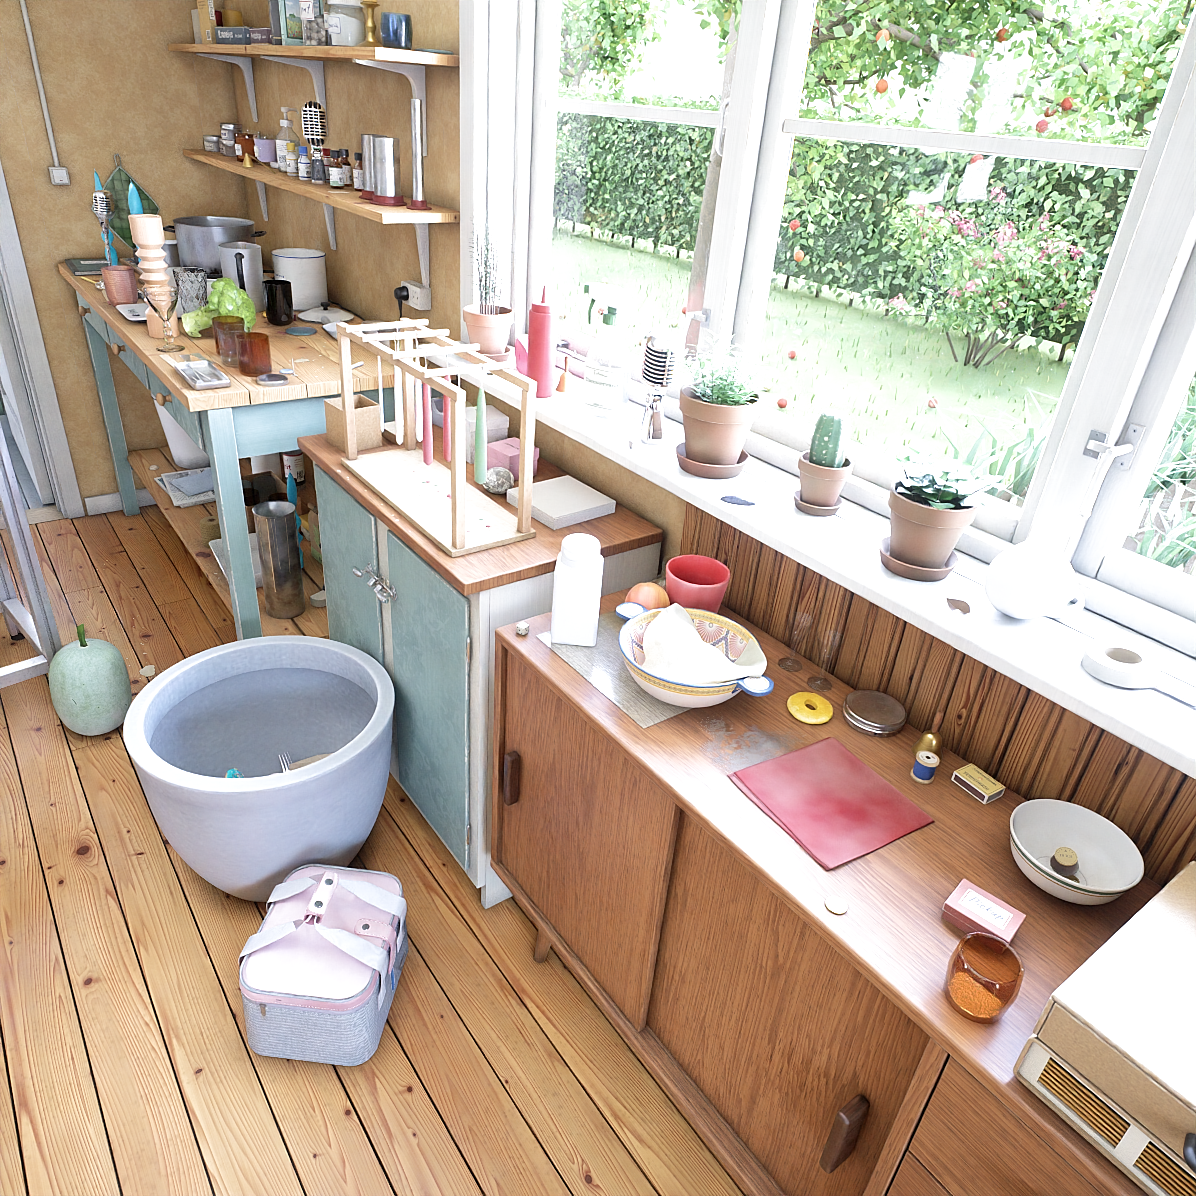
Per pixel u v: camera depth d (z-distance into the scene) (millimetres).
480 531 1542
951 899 945
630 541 1587
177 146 2932
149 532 3185
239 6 2732
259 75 2738
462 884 1878
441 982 1669
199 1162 1364
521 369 1826
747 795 1099
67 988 1604
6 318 2982
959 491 1094
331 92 2353
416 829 2008
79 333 3001
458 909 1821
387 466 1773
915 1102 888
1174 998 743
